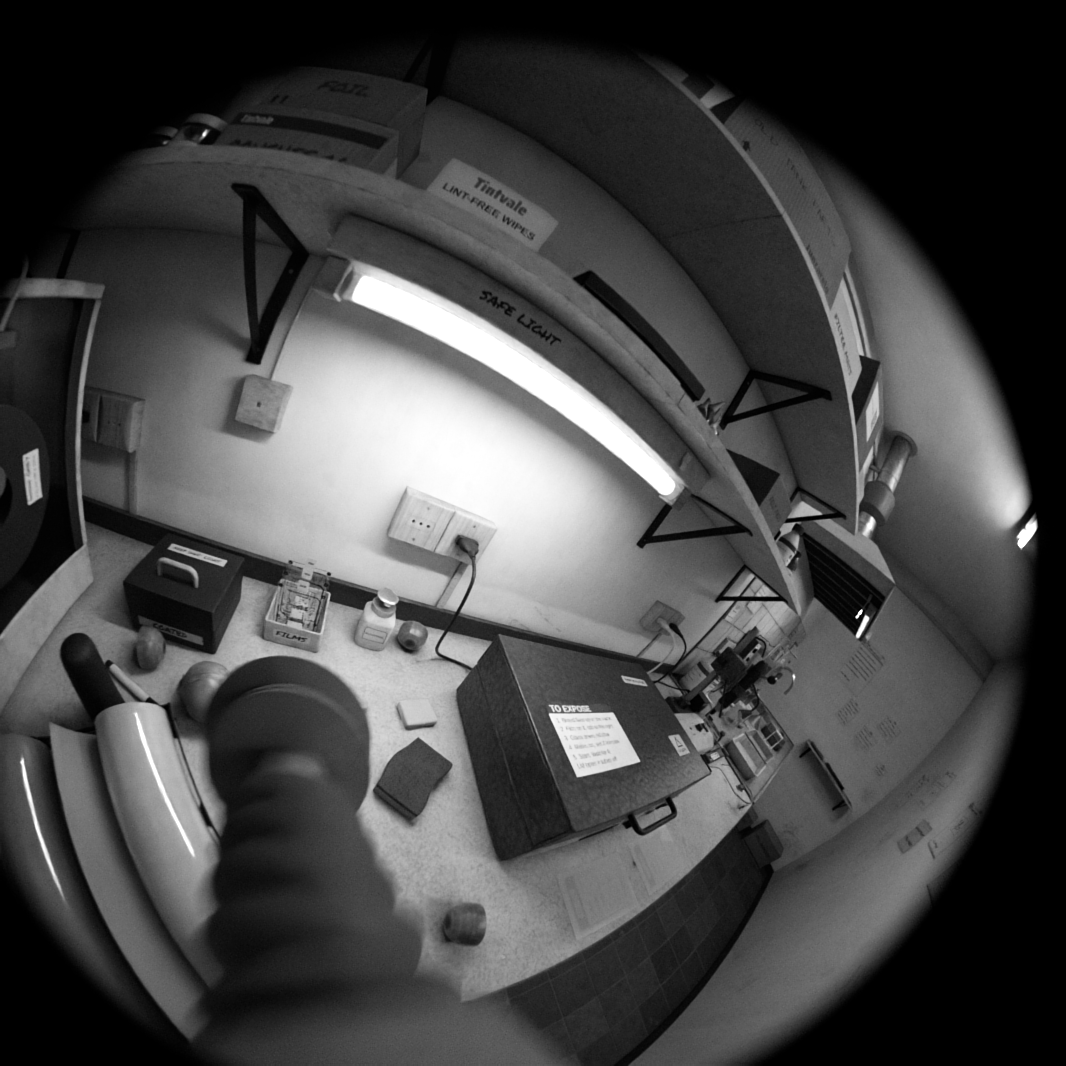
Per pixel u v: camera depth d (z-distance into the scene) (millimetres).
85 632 222
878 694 1143
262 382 316
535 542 614
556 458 516
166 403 291
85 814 81
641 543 674
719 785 679
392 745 407
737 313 325
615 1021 406
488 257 159
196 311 231
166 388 278
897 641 1085
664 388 230
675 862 404
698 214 178
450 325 219
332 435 412
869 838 572
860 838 660
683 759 441
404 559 570
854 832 779
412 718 445
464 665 613
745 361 437
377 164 110
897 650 1070
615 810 295
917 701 784
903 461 565
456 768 426
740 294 276
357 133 75
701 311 369
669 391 233
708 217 172
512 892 290
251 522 452
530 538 606
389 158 113
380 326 334
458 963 189
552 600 723
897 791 641
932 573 755
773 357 352
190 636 321
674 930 859
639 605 822
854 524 525
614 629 859
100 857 69
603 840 410
